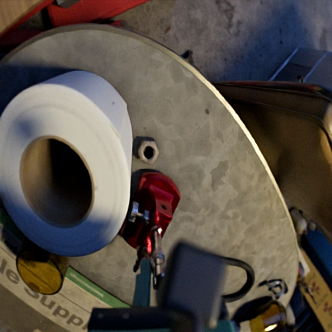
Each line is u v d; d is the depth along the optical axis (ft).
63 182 0.841
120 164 0.614
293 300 6.286
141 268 0.710
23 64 0.771
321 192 1.032
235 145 1.028
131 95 0.887
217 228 1.196
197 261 0.250
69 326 1.244
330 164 0.788
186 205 1.112
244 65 3.338
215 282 0.242
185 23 3.020
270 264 1.402
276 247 1.345
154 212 0.872
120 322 0.445
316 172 0.934
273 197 1.179
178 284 0.236
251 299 1.527
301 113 0.784
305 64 2.812
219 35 3.131
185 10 2.950
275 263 1.409
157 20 2.961
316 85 0.815
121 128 0.645
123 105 0.825
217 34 3.123
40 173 0.721
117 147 0.596
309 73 2.637
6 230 0.927
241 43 3.205
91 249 0.709
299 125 0.823
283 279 1.510
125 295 1.308
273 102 0.993
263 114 1.083
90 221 0.666
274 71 3.422
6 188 0.588
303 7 3.041
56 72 0.808
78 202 0.766
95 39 0.789
